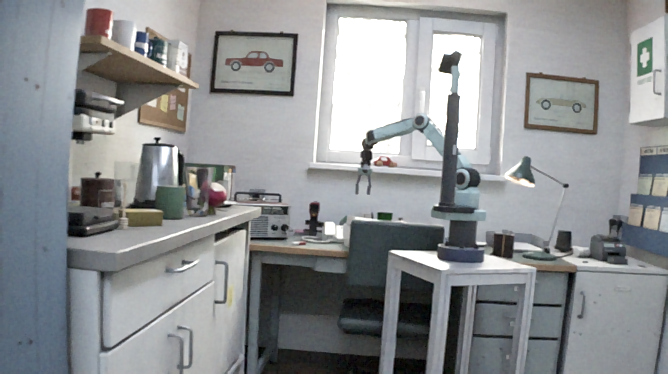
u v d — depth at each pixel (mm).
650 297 2303
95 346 973
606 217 2967
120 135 2196
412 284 2257
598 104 2937
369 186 2354
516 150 2974
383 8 3072
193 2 2911
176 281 1355
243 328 2291
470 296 2238
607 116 2938
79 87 1824
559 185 2971
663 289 2298
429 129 2100
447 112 1908
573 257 2569
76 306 971
